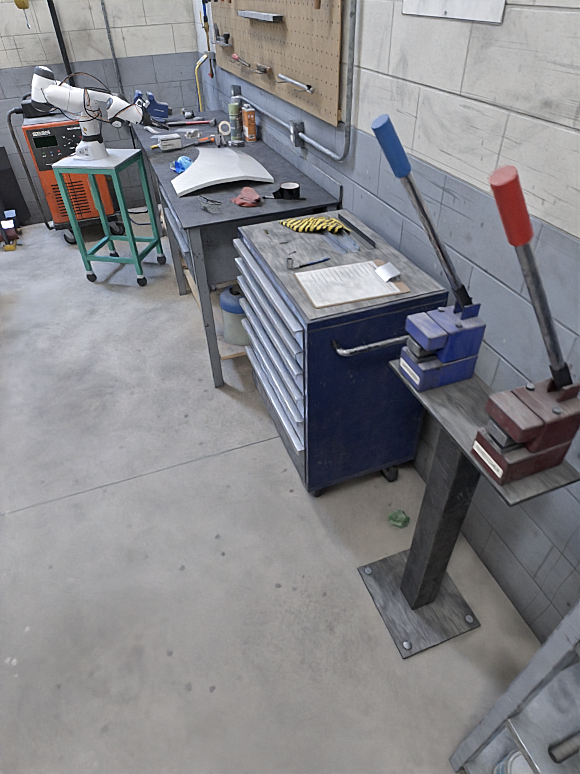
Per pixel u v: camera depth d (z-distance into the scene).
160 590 1.754
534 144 1.119
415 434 1.873
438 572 1.520
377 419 1.733
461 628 1.607
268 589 1.745
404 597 1.694
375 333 1.468
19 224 4.408
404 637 1.592
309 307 1.413
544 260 1.178
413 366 1.148
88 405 2.527
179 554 1.861
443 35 1.305
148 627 1.654
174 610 1.697
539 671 0.829
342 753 1.367
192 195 2.280
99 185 3.818
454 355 1.115
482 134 1.265
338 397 1.589
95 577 1.799
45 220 4.074
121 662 1.570
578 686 1.019
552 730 0.962
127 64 3.948
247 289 1.901
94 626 1.661
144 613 1.691
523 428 0.840
